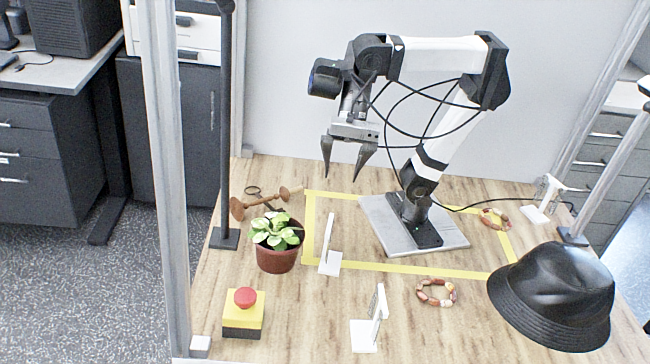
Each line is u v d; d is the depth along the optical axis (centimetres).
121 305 176.7
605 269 94.6
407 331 92.3
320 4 109.1
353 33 113.1
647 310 210.2
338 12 110.2
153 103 53.1
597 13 110.4
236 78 117.4
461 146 131.8
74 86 150.6
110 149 202.1
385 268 104.7
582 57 116.7
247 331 84.8
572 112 125.6
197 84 180.7
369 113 125.7
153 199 213.4
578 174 172.6
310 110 125.2
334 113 125.7
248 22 111.6
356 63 87.7
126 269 190.2
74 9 153.9
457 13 110.3
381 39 91.0
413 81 120.3
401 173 111.0
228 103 84.5
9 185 174.8
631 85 170.0
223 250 102.6
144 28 48.1
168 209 63.0
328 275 100.9
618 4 109.3
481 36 92.5
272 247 95.7
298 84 120.8
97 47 169.6
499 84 92.0
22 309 170.3
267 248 95.2
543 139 130.5
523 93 122.3
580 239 119.9
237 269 99.0
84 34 158.9
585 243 118.9
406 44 87.7
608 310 93.5
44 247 193.7
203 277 96.1
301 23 111.7
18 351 158.0
